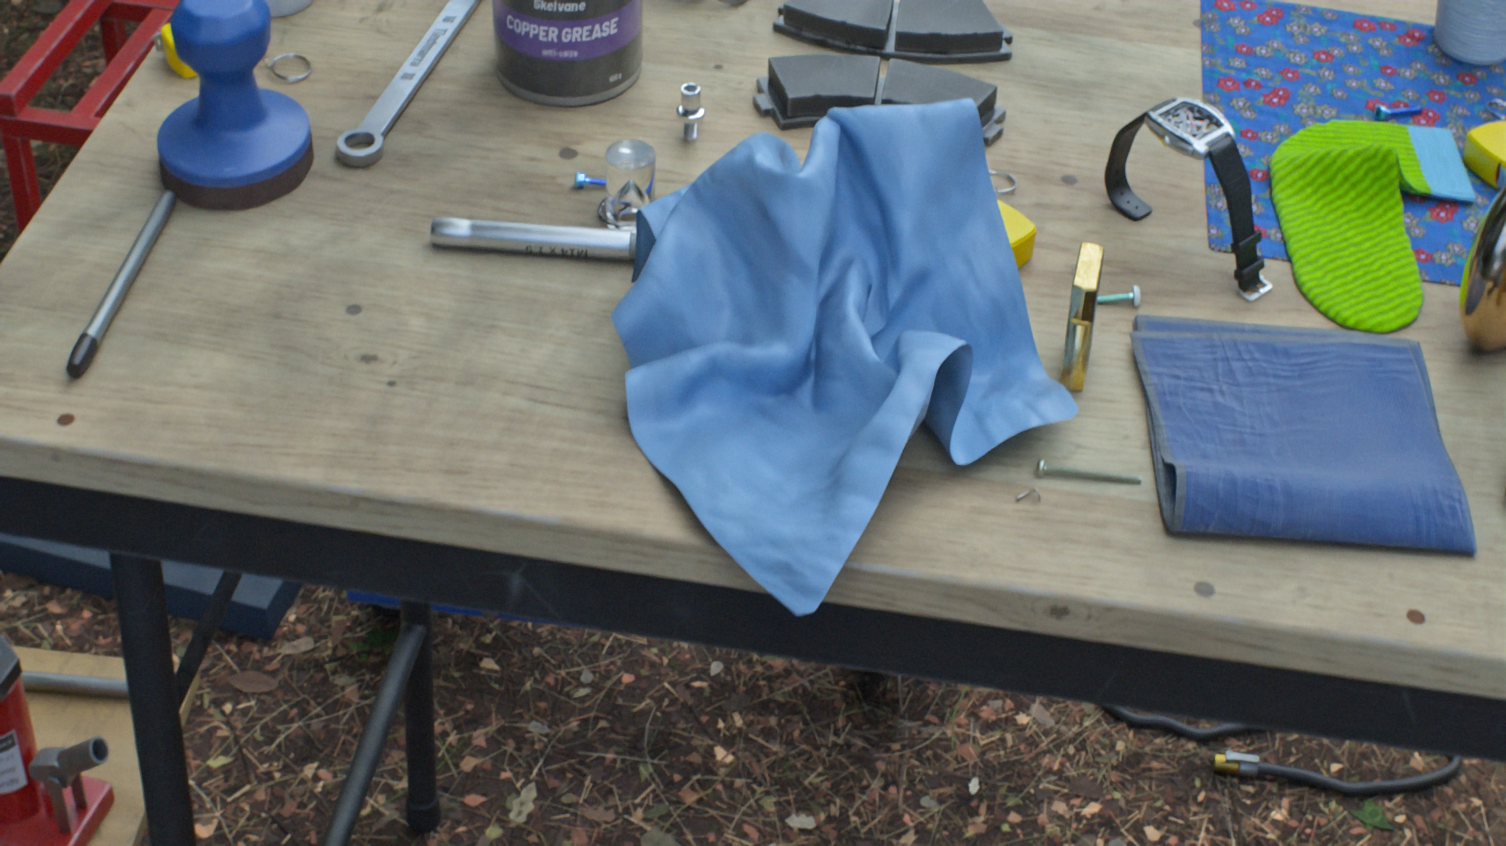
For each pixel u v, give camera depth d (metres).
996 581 0.974
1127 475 1.028
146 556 1.055
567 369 1.077
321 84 1.273
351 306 1.109
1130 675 0.995
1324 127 1.271
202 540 1.043
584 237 1.141
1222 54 1.342
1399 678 0.964
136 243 1.127
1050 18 1.368
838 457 0.984
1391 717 0.984
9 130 2.489
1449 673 0.958
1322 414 1.066
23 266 1.125
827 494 0.968
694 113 1.229
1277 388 1.079
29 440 1.020
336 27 1.324
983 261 1.064
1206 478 0.997
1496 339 1.100
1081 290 1.046
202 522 1.036
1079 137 1.261
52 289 1.110
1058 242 1.179
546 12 1.227
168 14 2.675
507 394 1.060
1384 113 1.285
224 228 1.157
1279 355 1.097
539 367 1.077
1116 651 0.989
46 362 1.064
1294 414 1.065
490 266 1.140
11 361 1.064
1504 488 1.037
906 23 1.315
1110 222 1.196
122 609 1.126
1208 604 0.968
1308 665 0.969
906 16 1.321
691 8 1.358
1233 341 1.103
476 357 1.081
